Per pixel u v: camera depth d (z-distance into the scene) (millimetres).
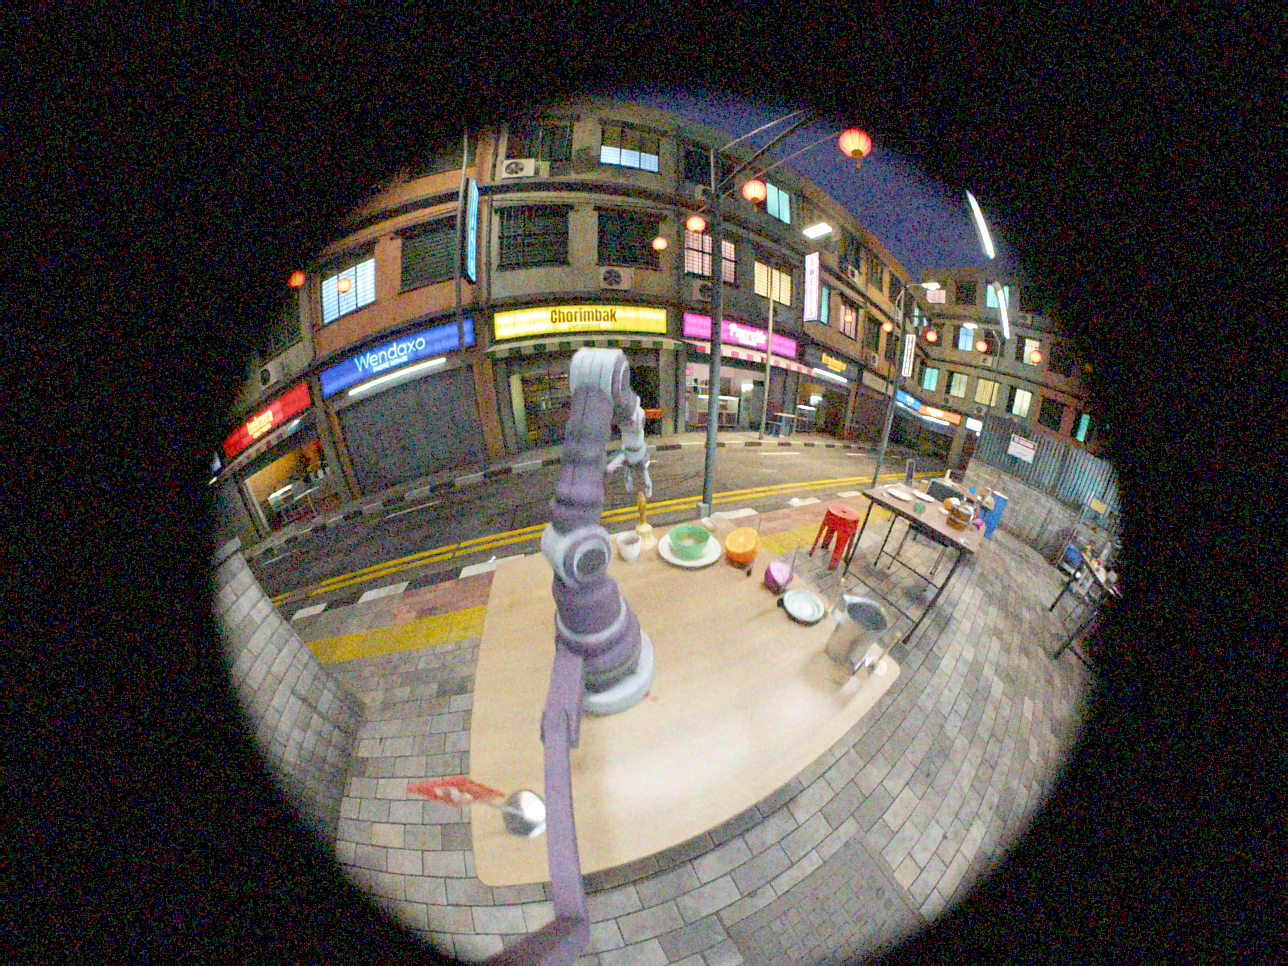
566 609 285
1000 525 2756
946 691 858
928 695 878
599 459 245
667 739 324
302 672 421
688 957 223
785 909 325
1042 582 1377
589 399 221
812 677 396
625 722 346
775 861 478
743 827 602
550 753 189
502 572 654
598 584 296
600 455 245
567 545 248
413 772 592
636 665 376
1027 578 1500
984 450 2835
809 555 2045
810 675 400
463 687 1014
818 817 580
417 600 1502
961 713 724
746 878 444
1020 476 2206
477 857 146
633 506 2868
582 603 281
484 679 381
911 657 1103
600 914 342
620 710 357
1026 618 1052
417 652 1128
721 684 401
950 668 965
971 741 584
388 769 551
